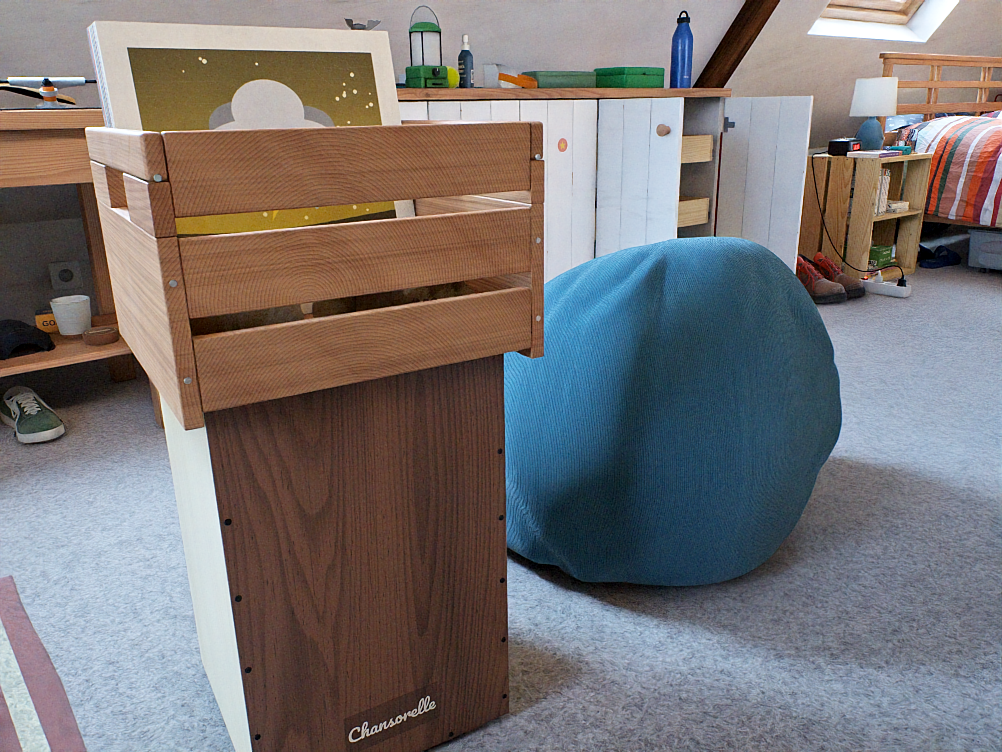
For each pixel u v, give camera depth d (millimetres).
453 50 2666
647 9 2995
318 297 670
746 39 3329
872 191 3106
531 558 1245
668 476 1075
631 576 1180
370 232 680
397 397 776
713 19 3244
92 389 2174
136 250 687
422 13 2483
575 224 2503
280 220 883
